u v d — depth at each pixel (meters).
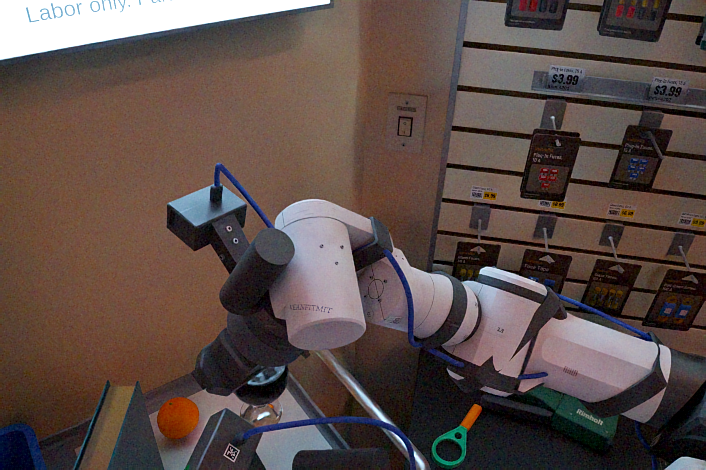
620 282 1.088
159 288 1.029
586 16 0.917
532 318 0.649
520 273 1.120
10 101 0.742
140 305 1.024
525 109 1.023
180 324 1.099
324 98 1.030
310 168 1.092
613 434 1.061
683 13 0.887
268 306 0.540
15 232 0.831
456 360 0.661
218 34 0.860
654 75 0.948
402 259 0.578
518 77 0.993
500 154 1.080
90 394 1.057
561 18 0.854
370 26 1.009
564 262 1.082
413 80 1.050
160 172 0.918
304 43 0.951
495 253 1.104
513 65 0.983
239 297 0.514
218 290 1.112
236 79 0.914
